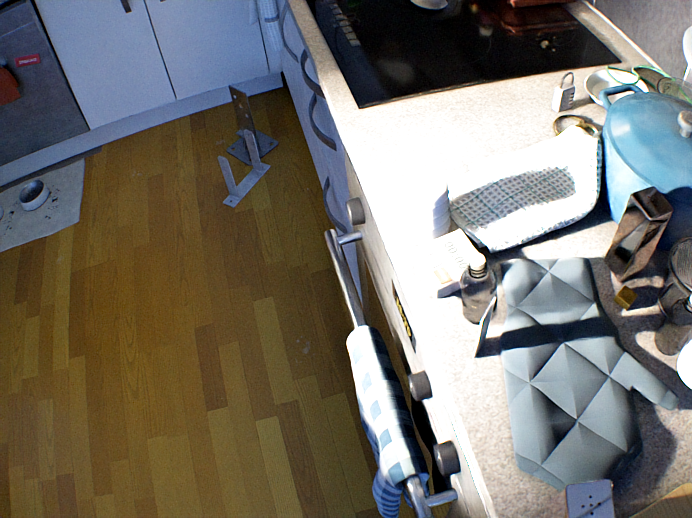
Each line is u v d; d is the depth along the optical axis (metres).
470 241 0.685
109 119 2.097
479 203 0.706
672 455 0.500
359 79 0.887
